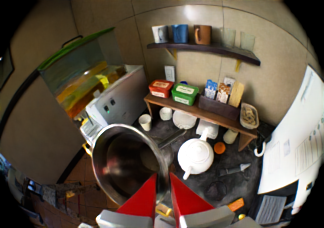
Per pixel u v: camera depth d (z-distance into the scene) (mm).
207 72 594
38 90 688
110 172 148
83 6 486
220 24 337
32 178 534
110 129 131
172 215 886
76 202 953
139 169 196
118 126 124
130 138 153
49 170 933
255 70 388
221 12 280
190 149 395
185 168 386
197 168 360
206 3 278
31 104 623
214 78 594
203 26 303
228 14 267
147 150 224
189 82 726
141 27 567
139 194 67
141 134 111
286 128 220
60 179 1119
